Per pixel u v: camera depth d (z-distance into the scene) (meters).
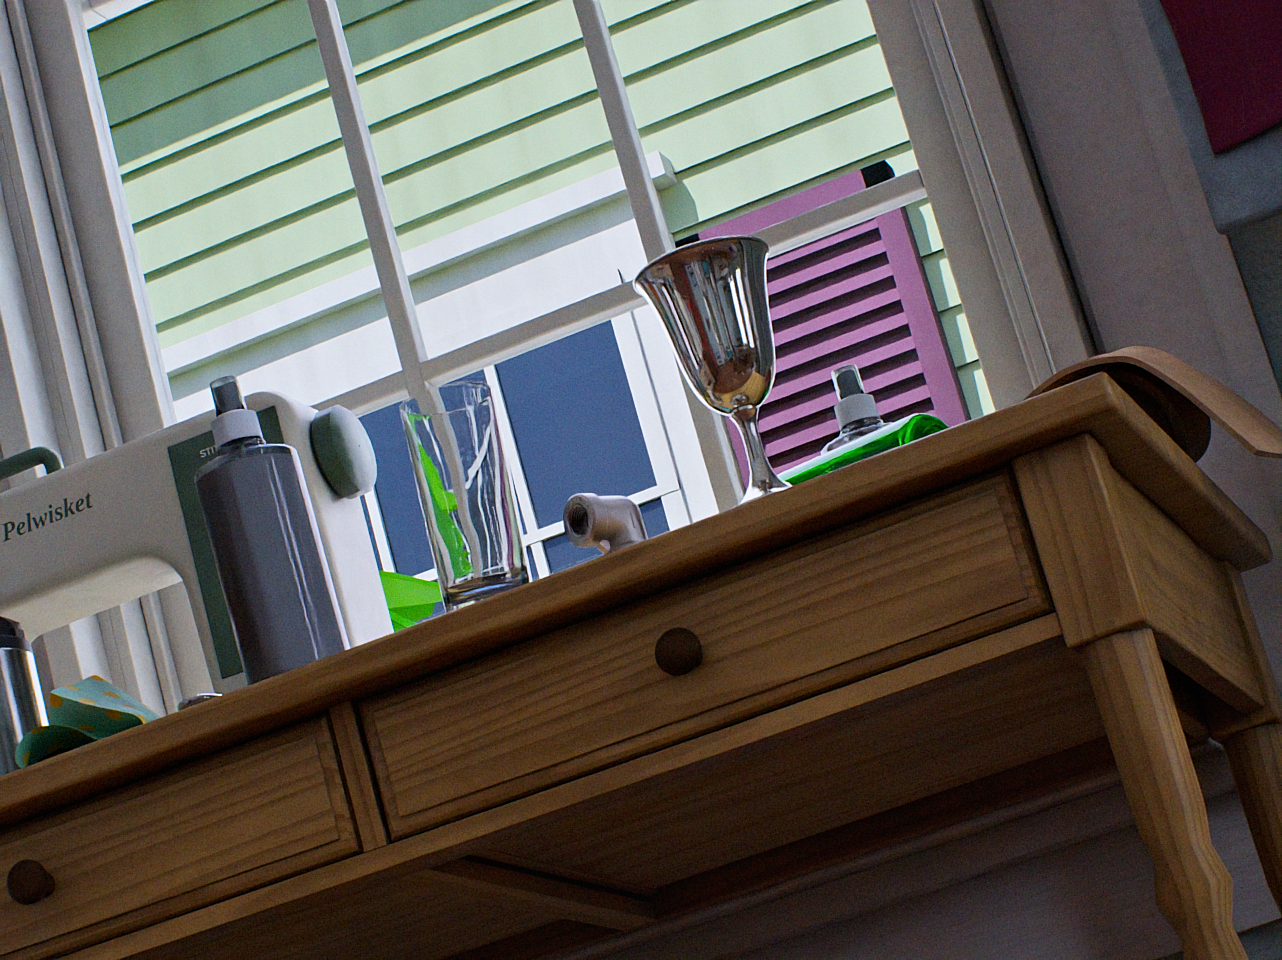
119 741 2.162
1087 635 1.982
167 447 2.502
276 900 2.135
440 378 2.868
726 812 2.327
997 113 2.607
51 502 2.527
